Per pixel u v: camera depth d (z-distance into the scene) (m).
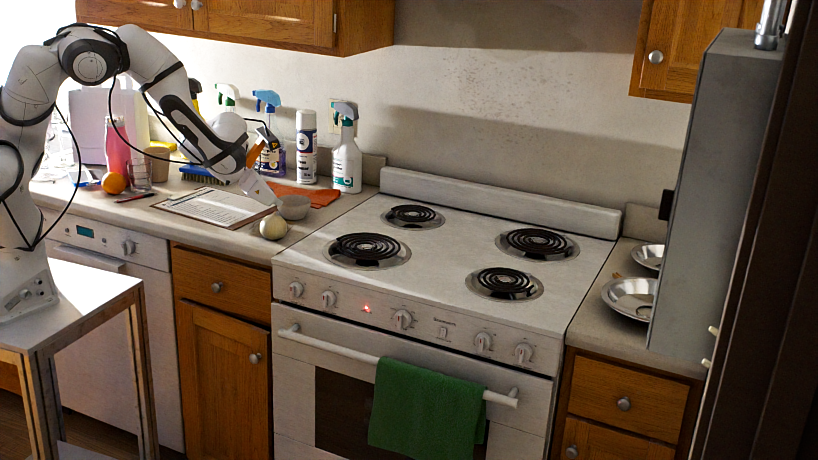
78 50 1.609
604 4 2.005
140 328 2.014
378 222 2.179
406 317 1.771
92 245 2.260
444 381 1.715
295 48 2.101
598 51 2.051
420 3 2.223
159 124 2.787
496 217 2.299
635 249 1.987
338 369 1.922
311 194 2.356
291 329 1.901
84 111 2.468
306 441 2.057
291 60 2.477
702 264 1.095
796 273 0.757
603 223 2.125
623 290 1.795
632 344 1.598
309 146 2.410
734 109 1.009
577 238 2.143
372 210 2.267
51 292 1.857
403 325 1.782
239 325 2.059
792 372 0.776
